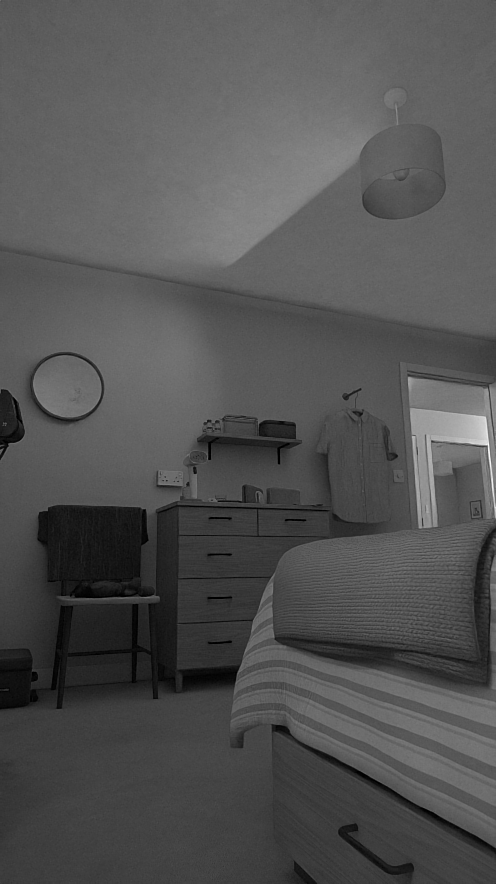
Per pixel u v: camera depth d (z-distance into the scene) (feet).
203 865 3.768
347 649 2.792
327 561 3.112
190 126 7.726
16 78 6.943
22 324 10.555
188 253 10.837
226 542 9.683
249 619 9.563
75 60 6.706
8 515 9.800
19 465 10.034
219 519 9.719
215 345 12.023
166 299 11.800
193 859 3.848
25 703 8.213
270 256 10.973
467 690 2.216
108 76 6.929
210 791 5.018
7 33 6.360
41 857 3.897
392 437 13.332
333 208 9.526
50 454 10.275
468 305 13.130
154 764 5.728
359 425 12.440
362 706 2.823
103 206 9.407
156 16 6.183
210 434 10.923
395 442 13.336
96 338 11.049
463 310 13.384
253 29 6.345
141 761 5.821
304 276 11.741
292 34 6.409
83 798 4.895
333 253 10.892
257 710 3.756
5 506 9.811
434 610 2.218
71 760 5.875
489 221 9.933
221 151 8.195
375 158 6.728
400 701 2.564
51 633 9.684
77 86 7.067
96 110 7.440
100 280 11.324
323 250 10.785
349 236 10.337
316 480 12.303
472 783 2.134
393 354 13.858
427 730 2.395
